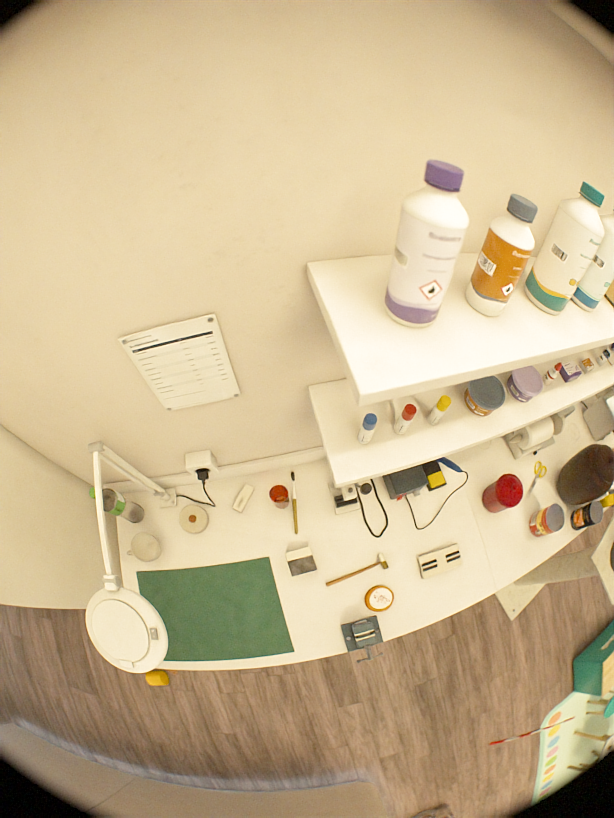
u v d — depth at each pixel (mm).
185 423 633
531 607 1235
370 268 368
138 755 655
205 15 96
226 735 901
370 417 490
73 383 444
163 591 719
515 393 569
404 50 148
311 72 173
